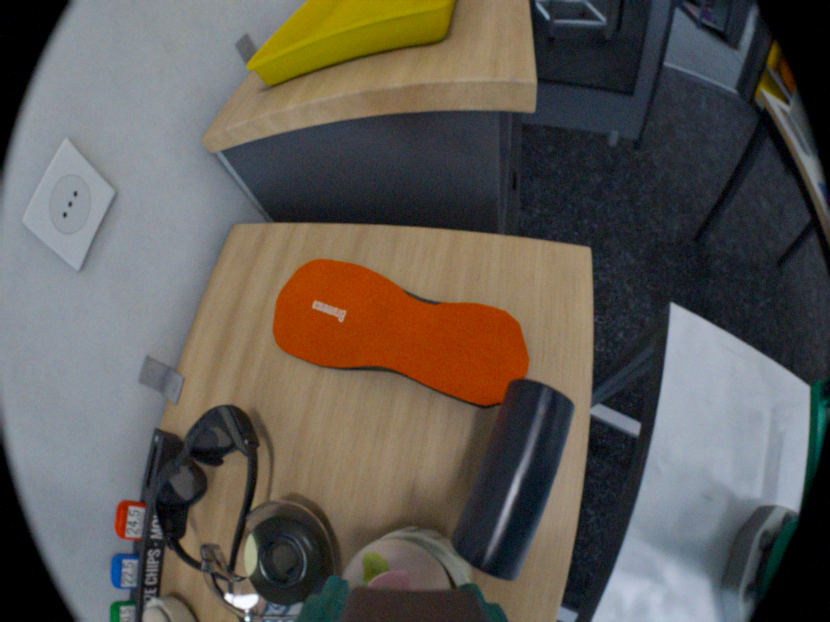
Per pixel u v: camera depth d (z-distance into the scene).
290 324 0.267
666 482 0.274
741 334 0.807
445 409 0.209
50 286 0.145
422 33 0.208
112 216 0.210
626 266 1.093
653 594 0.221
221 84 0.314
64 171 0.140
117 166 0.204
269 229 0.337
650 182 1.206
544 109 1.360
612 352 0.989
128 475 0.232
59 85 0.109
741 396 0.266
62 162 0.135
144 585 0.171
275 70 0.251
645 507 0.273
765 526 0.153
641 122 1.162
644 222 1.140
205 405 0.265
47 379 0.141
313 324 0.260
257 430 0.239
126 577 0.157
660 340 0.369
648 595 0.224
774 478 0.192
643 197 1.187
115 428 0.222
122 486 0.222
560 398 0.096
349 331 0.247
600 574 0.282
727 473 0.238
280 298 0.283
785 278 0.764
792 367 0.627
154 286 0.275
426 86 0.196
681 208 1.106
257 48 0.355
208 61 0.283
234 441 0.185
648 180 1.214
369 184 0.315
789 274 0.756
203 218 0.334
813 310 0.621
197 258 0.334
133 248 0.242
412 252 0.268
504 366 0.200
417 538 0.150
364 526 0.190
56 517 0.123
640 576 0.239
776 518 0.146
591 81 1.116
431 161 0.267
